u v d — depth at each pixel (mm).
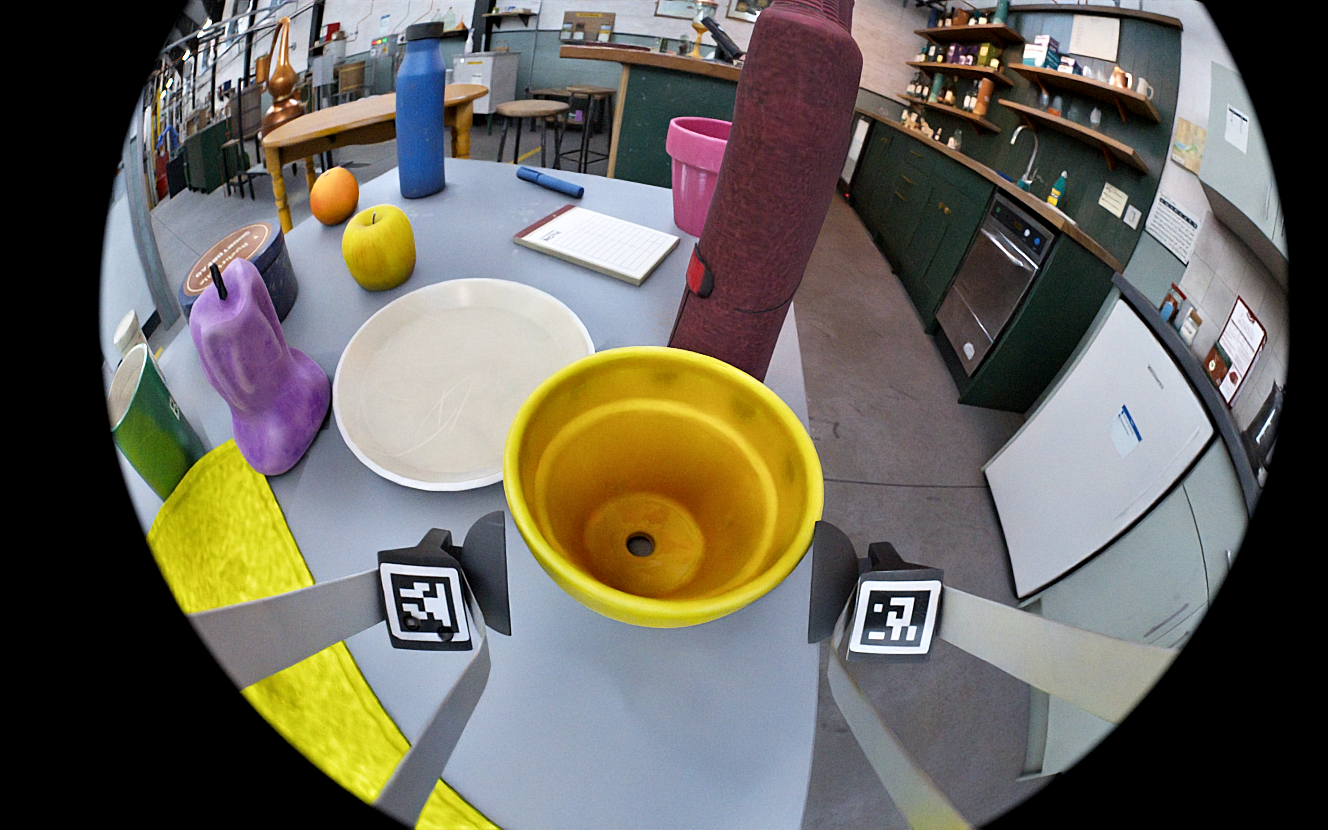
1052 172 1400
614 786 62
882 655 52
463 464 180
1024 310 1136
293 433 131
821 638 74
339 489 138
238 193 1717
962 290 1562
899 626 54
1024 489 855
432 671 86
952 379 1577
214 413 111
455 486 155
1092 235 1117
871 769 312
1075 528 572
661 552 164
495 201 453
